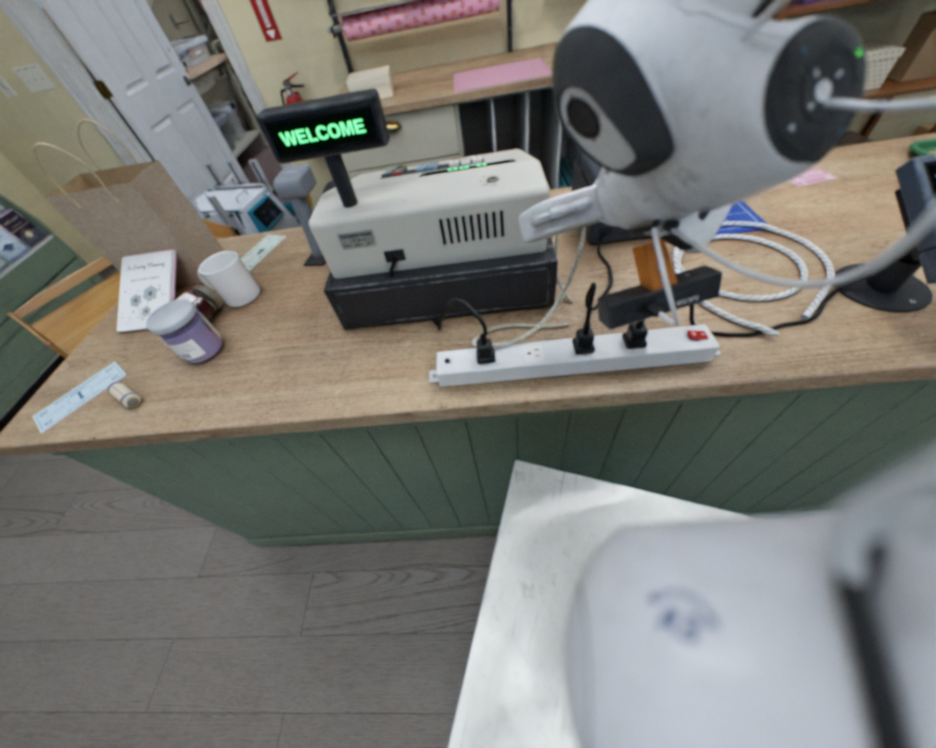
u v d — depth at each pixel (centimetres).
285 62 202.5
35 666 124.6
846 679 7.0
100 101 219.8
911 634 6.7
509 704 36.3
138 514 155.5
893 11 188.5
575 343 55.9
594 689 10.3
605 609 11.1
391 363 65.3
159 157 252.5
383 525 118.8
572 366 56.2
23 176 247.2
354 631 117.5
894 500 5.1
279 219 251.8
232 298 81.0
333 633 118.0
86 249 281.8
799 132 20.1
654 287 37.6
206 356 72.1
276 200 256.2
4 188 236.5
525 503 48.3
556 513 46.9
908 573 7.4
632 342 54.4
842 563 6.8
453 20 178.9
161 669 118.7
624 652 9.9
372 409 59.5
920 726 6.1
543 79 160.0
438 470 85.9
